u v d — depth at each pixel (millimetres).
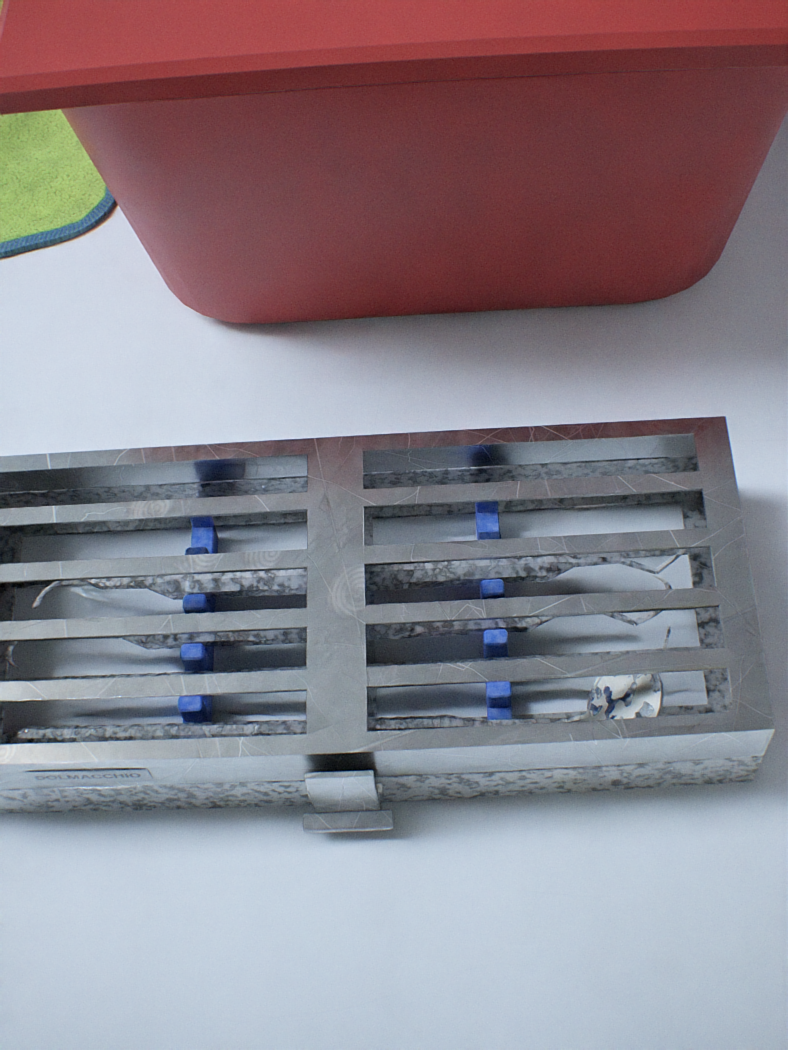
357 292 427
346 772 341
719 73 341
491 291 428
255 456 382
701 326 437
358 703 345
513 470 398
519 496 371
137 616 361
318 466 379
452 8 336
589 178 379
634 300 435
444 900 354
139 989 347
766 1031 332
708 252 422
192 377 439
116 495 404
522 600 356
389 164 371
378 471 396
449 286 425
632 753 345
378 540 406
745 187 397
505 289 427
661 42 329
